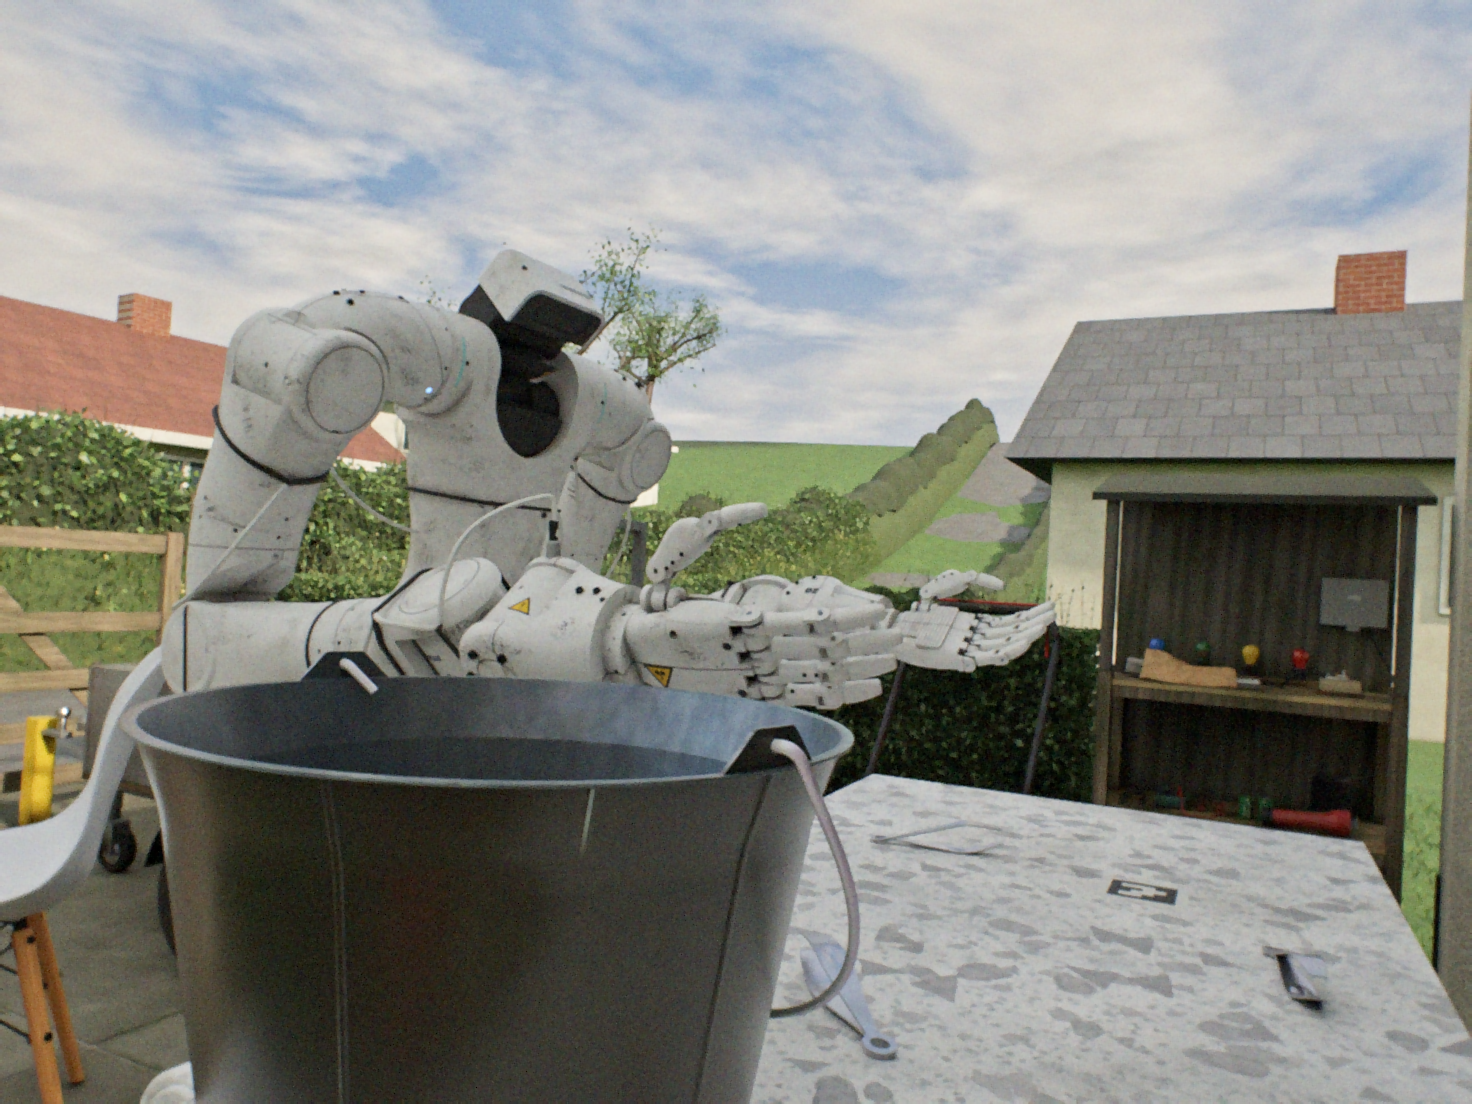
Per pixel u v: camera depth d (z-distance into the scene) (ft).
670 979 1.268
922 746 10.220
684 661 2.194
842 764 10.406
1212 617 9.738
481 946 1.165
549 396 3.704
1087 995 2.640
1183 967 2.881
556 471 3.676
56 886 5.474
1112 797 9.470
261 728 1.780
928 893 3.439
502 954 1.170
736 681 2.179
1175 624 9.877
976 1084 2.131
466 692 2.090
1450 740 7.858
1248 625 9.601
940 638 3.544
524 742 2.089
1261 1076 2.241
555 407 3.720
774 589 3.944
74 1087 6.554
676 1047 1.296
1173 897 3.552
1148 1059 2.293
